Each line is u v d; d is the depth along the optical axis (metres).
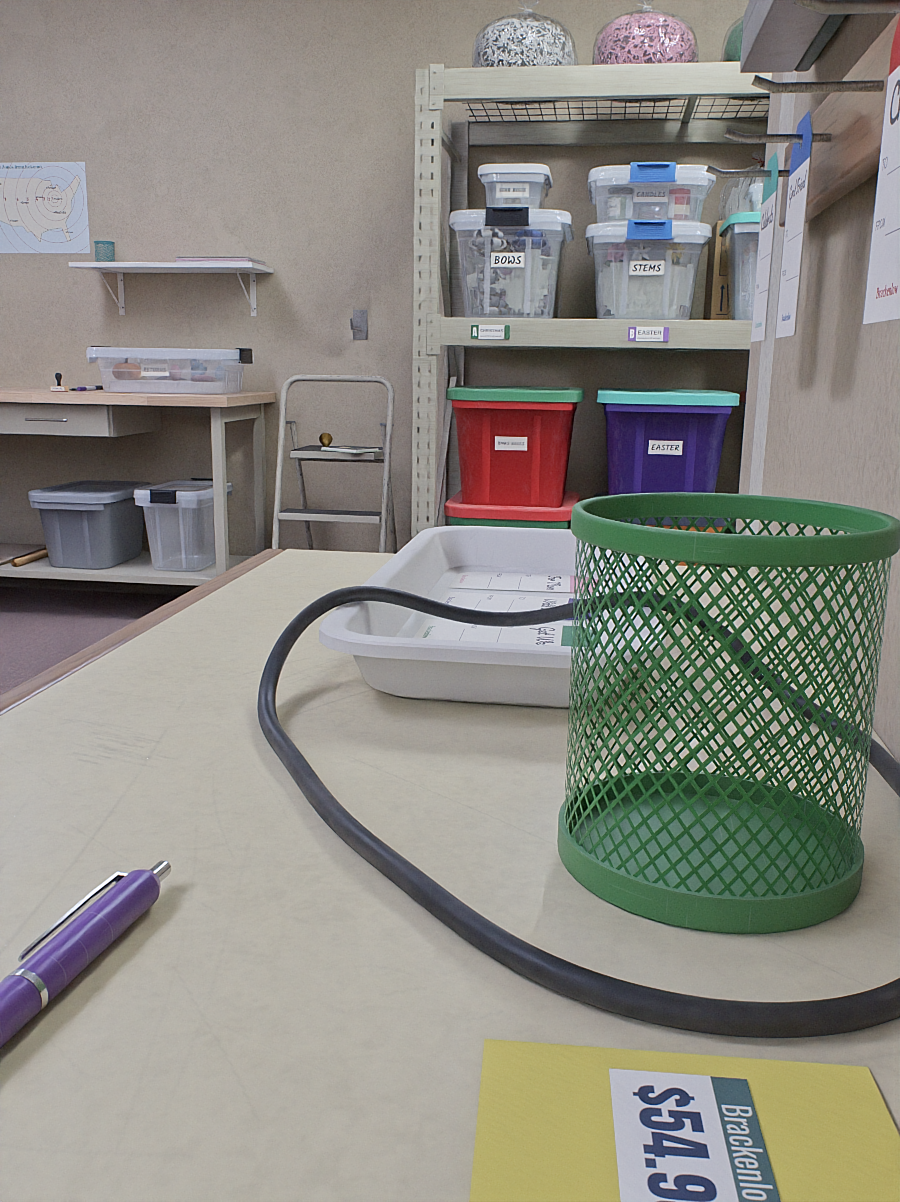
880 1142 0.184
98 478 4.622
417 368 3.520
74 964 0.226
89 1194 0.172
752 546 0.231
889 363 0.412
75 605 4.452
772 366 0.698
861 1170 0.178
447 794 0.333
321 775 0.347
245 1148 0.182
